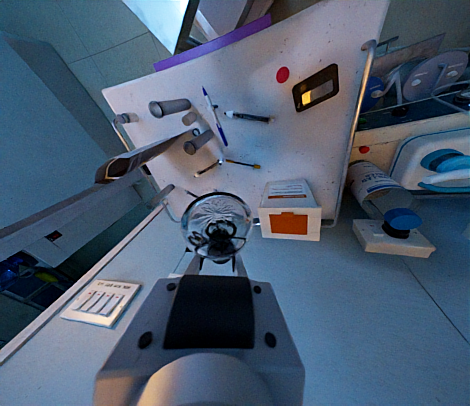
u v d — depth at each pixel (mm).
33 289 3715
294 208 333
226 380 64
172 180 572
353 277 381
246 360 77
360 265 400
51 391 354
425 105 482
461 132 405
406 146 445
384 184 396
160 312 95
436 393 257
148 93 418
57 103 1318
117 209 1894
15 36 1224
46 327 463
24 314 3710
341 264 409
